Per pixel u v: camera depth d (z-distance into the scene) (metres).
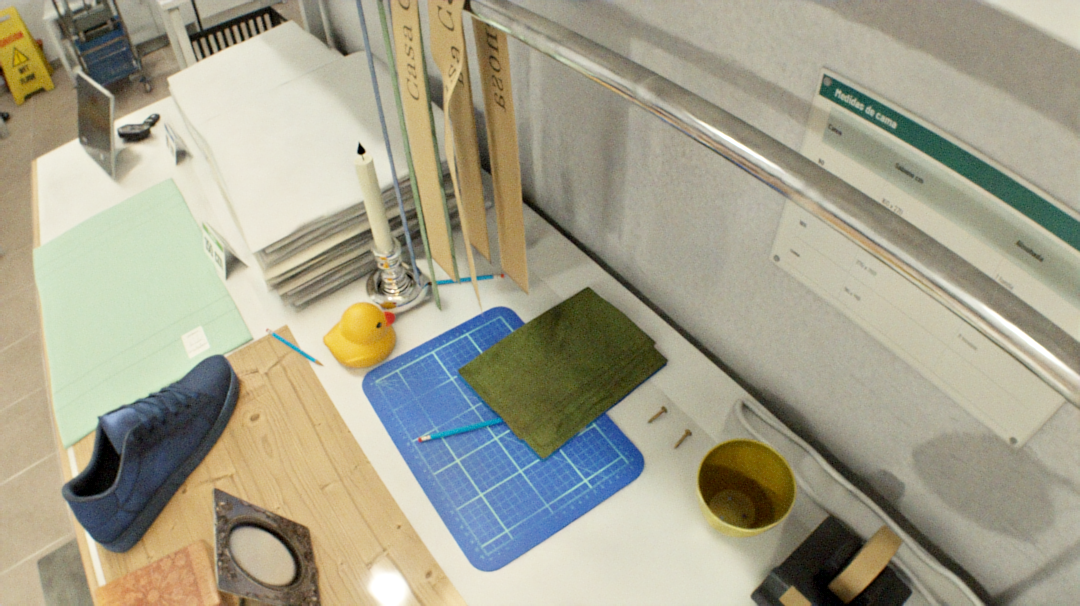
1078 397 0.171
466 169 0.571
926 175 0.437
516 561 0.603
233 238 0.943
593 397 0.725
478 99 0.986
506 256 0.599
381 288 0.835
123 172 1.093
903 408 0.565
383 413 0.720
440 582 0.586
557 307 0.811
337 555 0.602
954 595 0.550
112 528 0.562
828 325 0.605
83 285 0.873
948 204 0.432
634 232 0.813
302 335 0.805
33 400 1.777
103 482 0.604
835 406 0.647
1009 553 0.514
